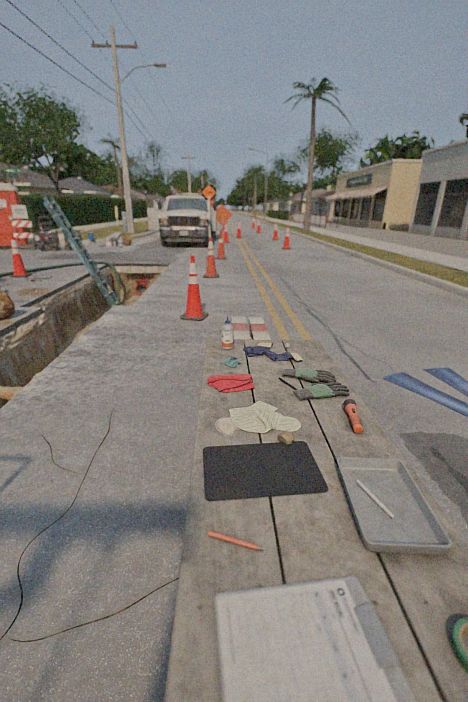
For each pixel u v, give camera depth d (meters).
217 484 1.004
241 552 0.811
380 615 0.689
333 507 0.937
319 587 0.733
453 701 0.569
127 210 19.067
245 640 0.642
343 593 0.722
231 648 0.630
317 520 0.897
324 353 1.933
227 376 1.563
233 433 1.239
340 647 0.633
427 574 0.767
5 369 4.596
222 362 1.792
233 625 0.665
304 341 2.105
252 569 0.773
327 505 0.943
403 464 1.039
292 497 0.968
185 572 0.765
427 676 0.600
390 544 0.790
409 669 0.608
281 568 0.802
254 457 1.114
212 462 1.090
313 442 1.197
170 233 13.641
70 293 7.470
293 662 0.612
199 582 0.745
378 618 0.684
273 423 1.283
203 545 0.827
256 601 0.706
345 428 1.274
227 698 0.566
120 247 14.001
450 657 0.625
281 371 1.715
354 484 1.010
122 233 18.533
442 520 0.901
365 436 1.230
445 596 0.723
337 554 0.810
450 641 0.645
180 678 0.593
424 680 0.594
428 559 0.800
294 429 1.260
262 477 1.032
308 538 0.848
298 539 0.845
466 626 0.653
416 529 0.870
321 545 0.831
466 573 0.770
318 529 0.872
